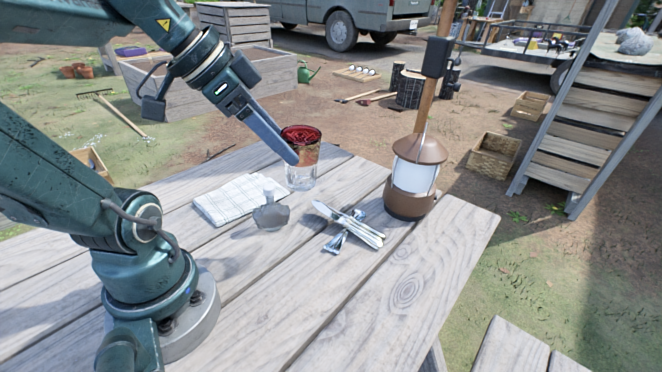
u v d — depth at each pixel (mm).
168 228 599
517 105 3296
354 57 5801
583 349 1160
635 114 1536
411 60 5787
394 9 5236
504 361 703
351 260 549
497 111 3475
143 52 4179
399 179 603
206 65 297
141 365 294
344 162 876
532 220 1813
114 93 3432
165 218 624
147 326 339
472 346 1151
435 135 2823
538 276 1453
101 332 419
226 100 315
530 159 1835
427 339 430
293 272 520
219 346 410
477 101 3765
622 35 1838
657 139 2967
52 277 492
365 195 738
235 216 623
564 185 1874
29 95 3274
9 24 196
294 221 632
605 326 1245
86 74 3826
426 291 499
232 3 5186
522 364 699
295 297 479
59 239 563
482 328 1215
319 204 614
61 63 4488
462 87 4292
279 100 3481
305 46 6609
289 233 601
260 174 773
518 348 730
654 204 2011
